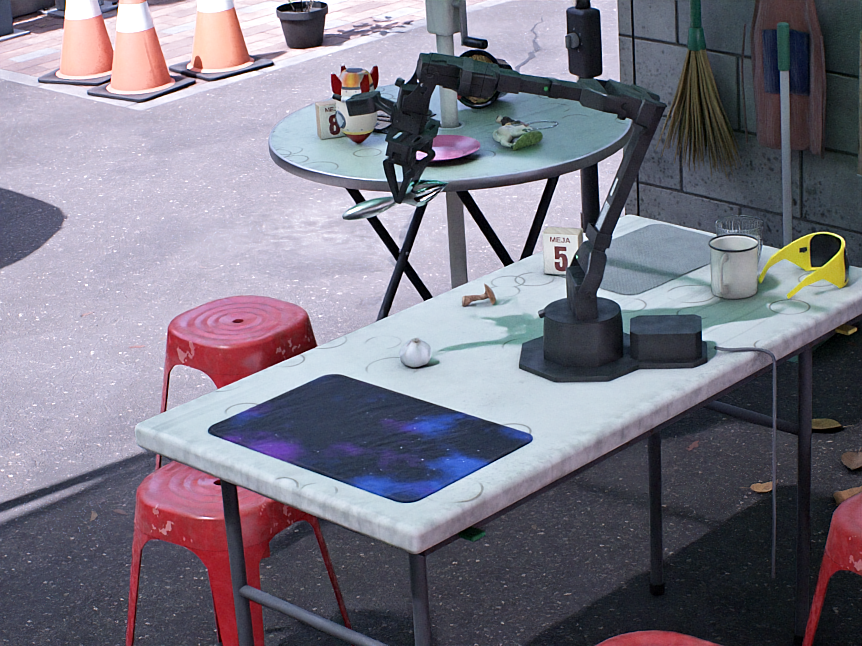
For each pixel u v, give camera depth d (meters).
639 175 6.048
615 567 4.389
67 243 6.517
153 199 6.870
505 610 4.251
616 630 4.148
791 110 5.537
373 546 4.543
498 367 3.483
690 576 4.331
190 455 3.272
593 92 3.306
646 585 4.309
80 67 8.319
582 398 3.347
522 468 3.125
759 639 4.075
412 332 3.647
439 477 3.108
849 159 5.510
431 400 3.375
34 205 6.893
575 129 4.705
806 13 5.413
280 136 4.790
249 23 9.068
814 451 4.839
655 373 3.421
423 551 3.037
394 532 2.988
